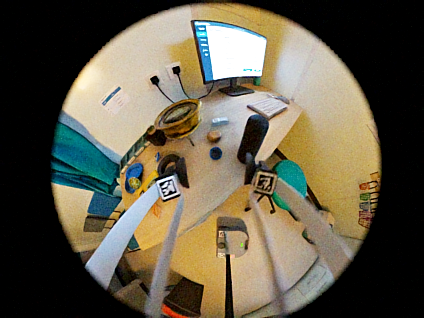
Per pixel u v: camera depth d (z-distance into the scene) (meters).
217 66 0.224
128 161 0.271
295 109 0.334
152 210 0.207
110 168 0.230
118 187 0.413
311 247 0.388
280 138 0.254
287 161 0.442
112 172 0.241
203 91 0.427
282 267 0.400
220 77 0.288
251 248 0.632
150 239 0.167
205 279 0.474
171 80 0.255
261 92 0.417
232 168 0.233
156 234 0.176
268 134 0.264
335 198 0.313
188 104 0.214
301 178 0.386
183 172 0.085
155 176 0.215
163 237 0.173
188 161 0.254
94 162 0.136
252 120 0.114
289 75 0.244
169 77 0.235
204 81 0.278
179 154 0.268
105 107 0.111
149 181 0.212
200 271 0.540
